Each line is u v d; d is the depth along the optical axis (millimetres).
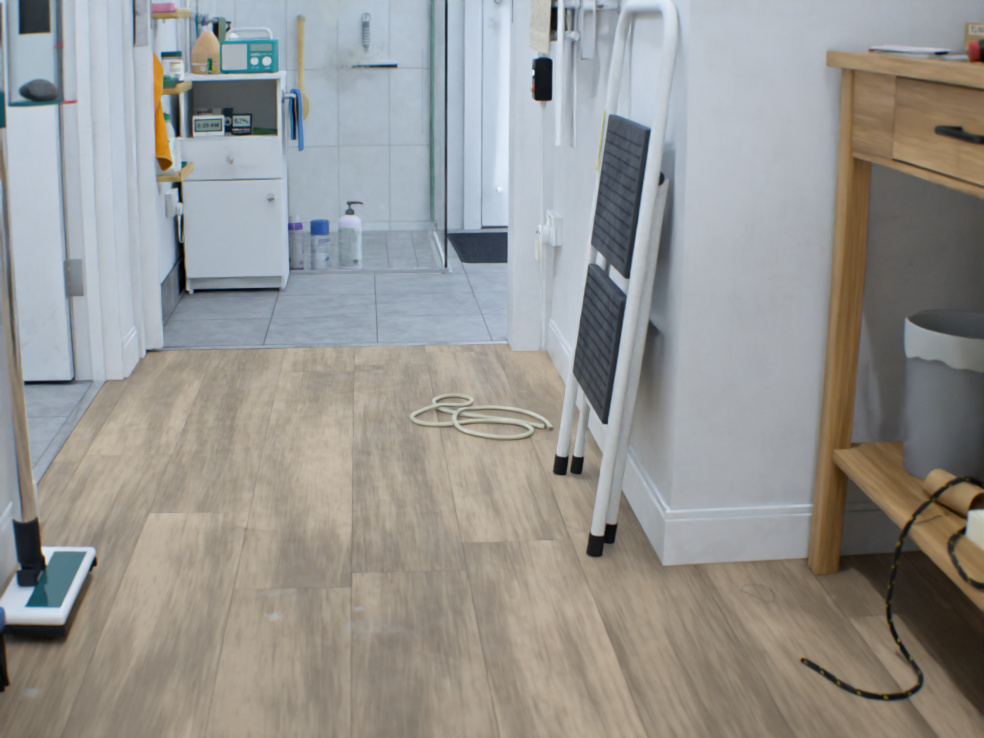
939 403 1732
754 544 2021
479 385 2988
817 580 1953
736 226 1891
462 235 4952
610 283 2115
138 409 2786
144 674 1651
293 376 3051
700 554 2016
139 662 1682
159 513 2203
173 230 3864
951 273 1944
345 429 2668
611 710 1585
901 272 1935
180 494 2294
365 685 1643
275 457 2496
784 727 1535
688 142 1851
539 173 3179
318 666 1690
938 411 1737
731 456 1988
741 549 2021
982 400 1711
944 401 1727
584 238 2757
